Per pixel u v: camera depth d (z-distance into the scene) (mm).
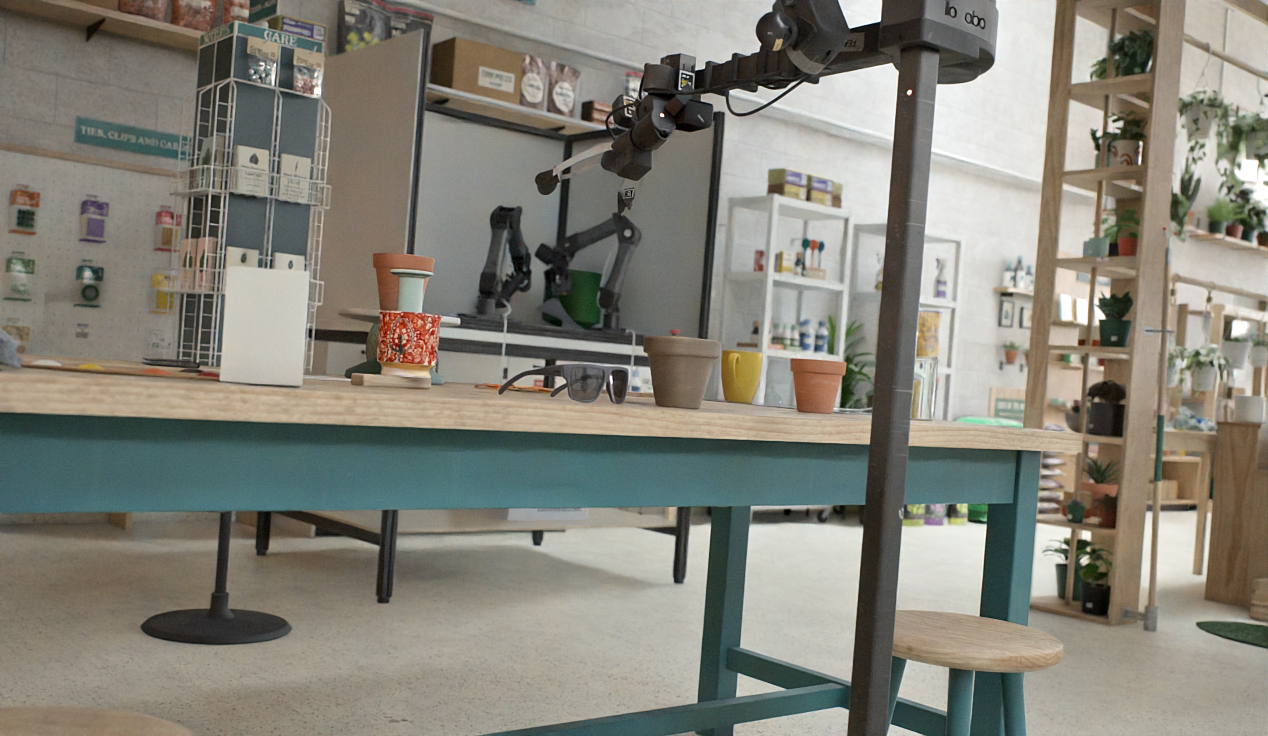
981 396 9362
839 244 8257
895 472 1567
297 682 3051
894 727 3072
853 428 1887
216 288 3367
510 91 6237
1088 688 3670
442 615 3982
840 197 7666
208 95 3486
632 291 5332
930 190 8841
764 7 7700
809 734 2950
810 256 8084
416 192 4079
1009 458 2258
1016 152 9484
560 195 5713
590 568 5160
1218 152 6186
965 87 9037
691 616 4294
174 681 2973
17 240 5047
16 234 5043
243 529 5478
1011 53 9376
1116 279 5452
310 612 3870
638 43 7080
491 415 1470
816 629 4239
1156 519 4733
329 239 4478
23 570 4174
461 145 5367
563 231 5712
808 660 3748
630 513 5193
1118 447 5401
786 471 1885
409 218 4068
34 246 5089
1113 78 4878
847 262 7596
